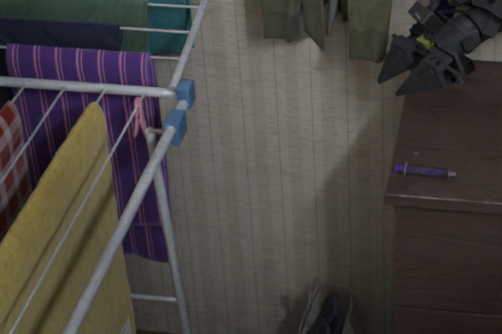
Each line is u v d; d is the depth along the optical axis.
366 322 2.447
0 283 1.479
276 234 2.366
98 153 1.801
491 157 1.845
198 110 2.244
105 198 1.842
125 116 1.929
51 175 1.646
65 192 1.670
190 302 2.490
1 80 1.876
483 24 1.852
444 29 1.846
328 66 2.154
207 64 2.190
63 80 1.915
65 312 1.691
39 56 1.901
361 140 2.224
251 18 2.128
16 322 1.408
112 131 1.946
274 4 1.964
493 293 1.848
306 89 2.185
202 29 2.154
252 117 2.234
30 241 1.562
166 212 1.890
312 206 2.318
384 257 2.355
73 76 1.908
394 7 2.075
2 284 1.483
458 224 1.791
